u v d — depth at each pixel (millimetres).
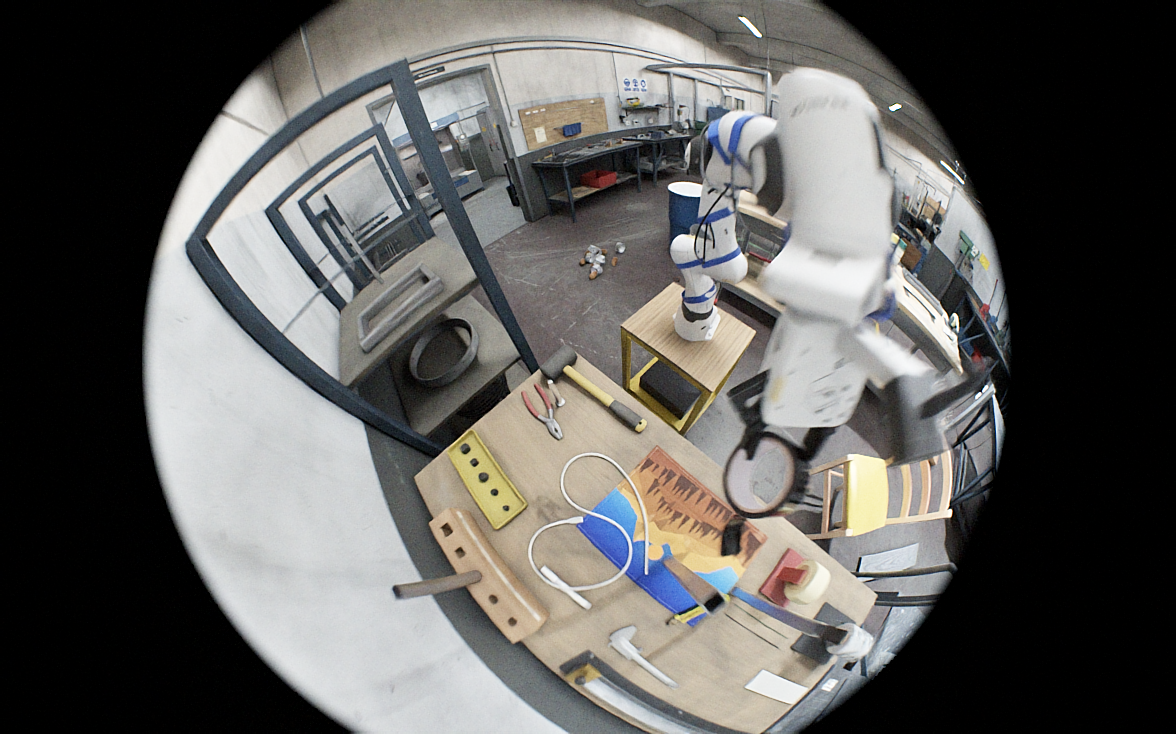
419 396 935
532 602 369
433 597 301
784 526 374
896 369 57
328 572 157
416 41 748
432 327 1103
